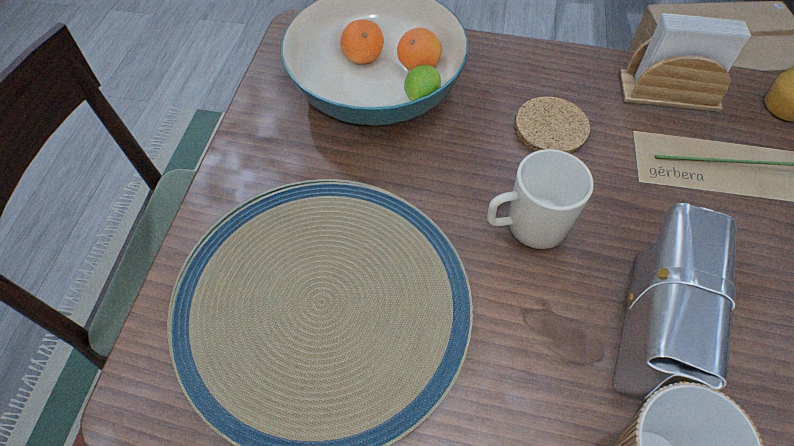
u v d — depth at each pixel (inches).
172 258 24.95
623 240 25.48
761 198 26.81
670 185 27.20
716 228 20.65
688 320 18.61
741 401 21.37
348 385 21.55
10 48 77.54
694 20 26.99
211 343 22.48
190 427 20.89
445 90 27.05
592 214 26.28
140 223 39.26
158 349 22.59
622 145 28.65
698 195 26.90
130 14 81.42
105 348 34.14
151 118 69.63
